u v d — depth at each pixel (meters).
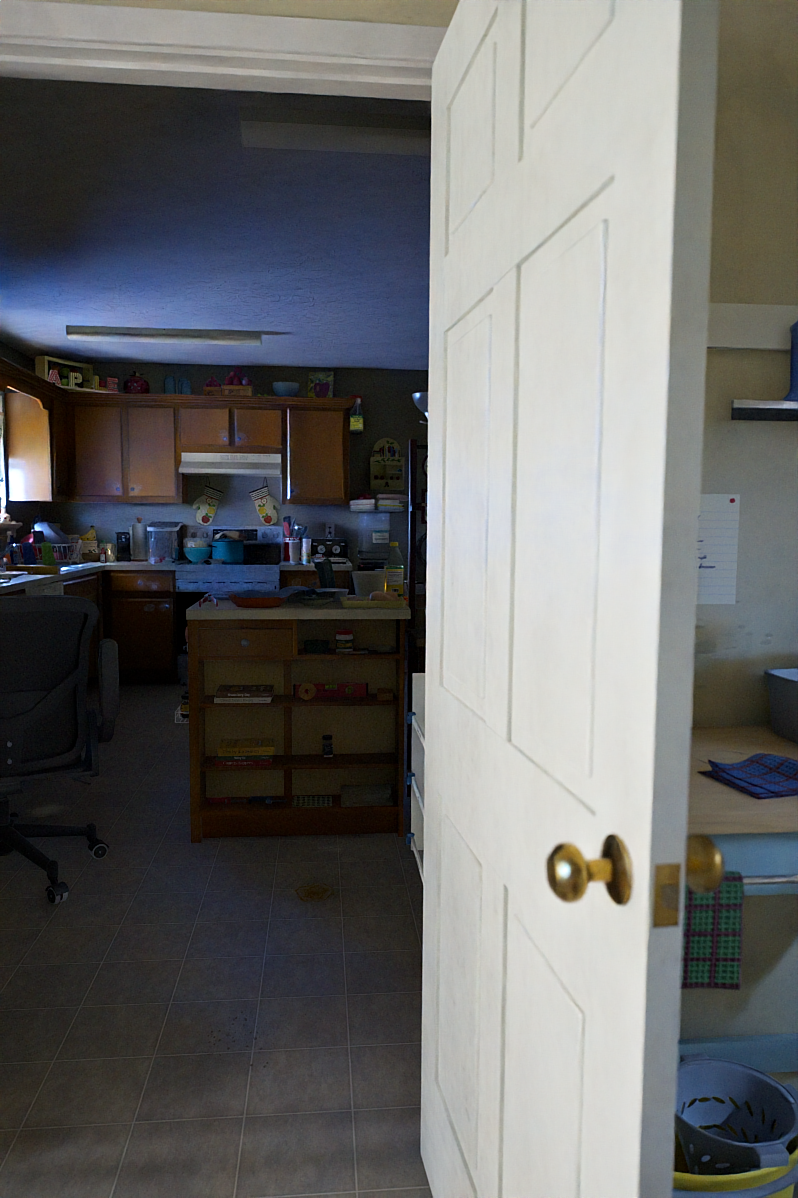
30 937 2.620
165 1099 1.895
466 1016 1.362
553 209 0.946
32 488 6.249
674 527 0.711
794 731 1.573
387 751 3.616
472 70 1.296
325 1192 1.637
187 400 6.653
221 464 6.686
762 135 1.610
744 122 1.604
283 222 3.618
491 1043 1.217
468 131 1.300
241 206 3.437
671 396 0.700
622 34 0.771
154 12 1.478
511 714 1.133
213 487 7.060
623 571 0.780
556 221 0.937
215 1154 1.732
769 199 1.622
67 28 1.467
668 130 0.691
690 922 1.160
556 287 0.945
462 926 1.382
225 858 3.242
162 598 6.501
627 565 0.771
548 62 0.963
